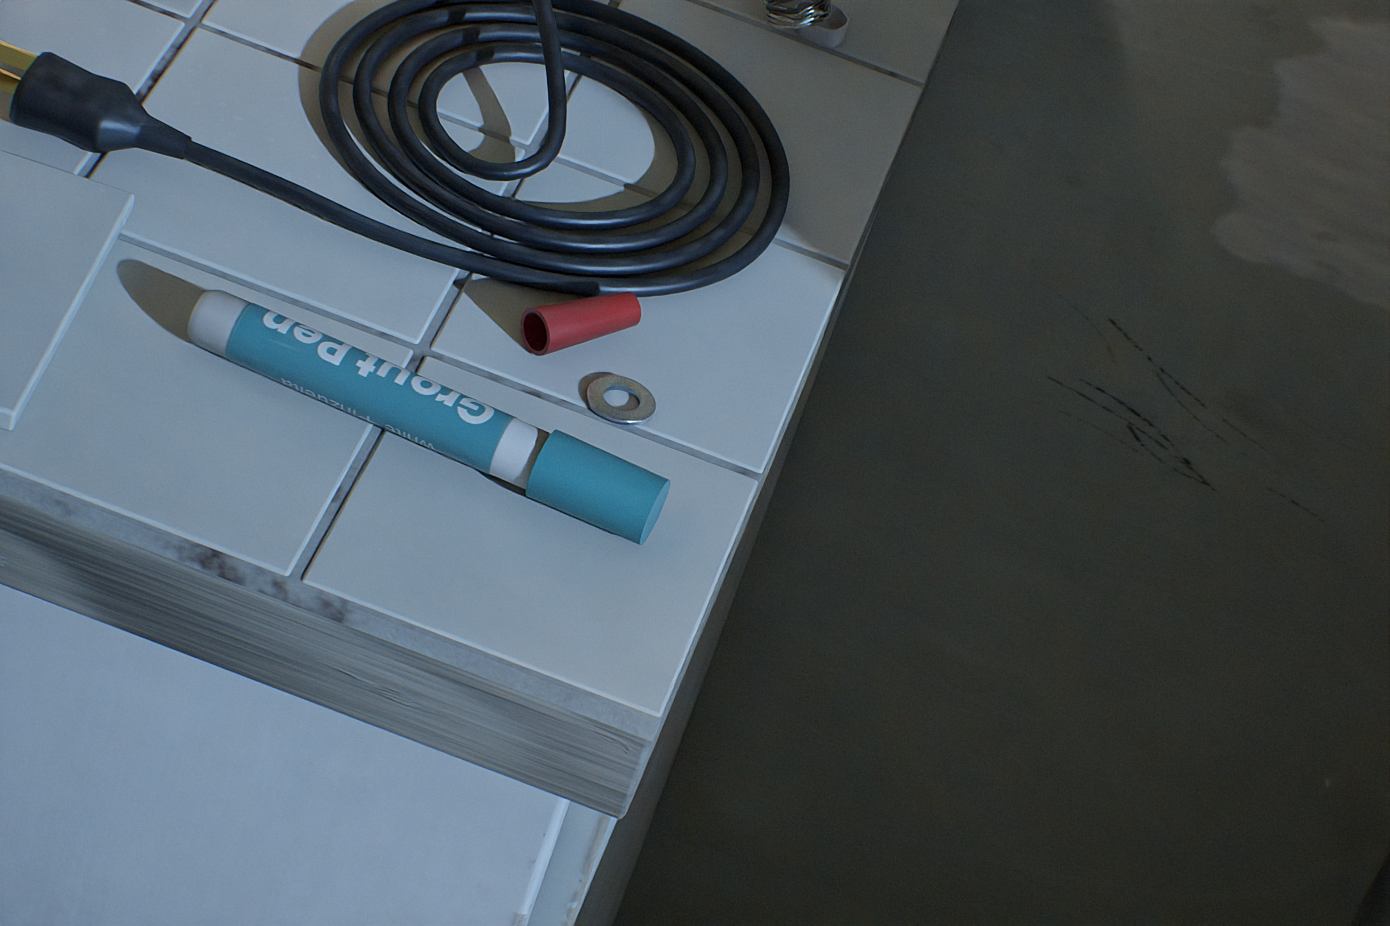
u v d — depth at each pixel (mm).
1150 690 1703
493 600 1060
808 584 1717
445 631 1046
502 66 1247
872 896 1814
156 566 1054
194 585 1054
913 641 1721
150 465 1065
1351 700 1679
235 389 1097
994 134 1561
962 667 1722
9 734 1136
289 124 1195
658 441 1129
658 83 1254
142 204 1148
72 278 1103
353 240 1160
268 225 1155
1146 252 1575
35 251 1108
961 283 1606
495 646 1046
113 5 1218
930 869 1795
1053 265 1590
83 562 1060
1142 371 1608
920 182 1583
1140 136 1545
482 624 1051
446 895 1130
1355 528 1627
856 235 1227
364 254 1157
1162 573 1665
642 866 1840
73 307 1095
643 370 1150
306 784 1118
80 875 1163
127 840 1149
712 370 1158
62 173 1137
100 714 1122
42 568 1065
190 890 1155
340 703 1066
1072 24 1523
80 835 1153
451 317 1146
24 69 1166
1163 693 1702
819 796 1787
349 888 1138
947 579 1696
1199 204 1556
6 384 1063
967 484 1664
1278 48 1507
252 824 1133
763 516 1677
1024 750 1741
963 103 1556
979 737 1743
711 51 1283
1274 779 1715
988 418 1641
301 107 1203
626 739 1047
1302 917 1756
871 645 1728
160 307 1115
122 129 1153
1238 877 1752
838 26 1312
